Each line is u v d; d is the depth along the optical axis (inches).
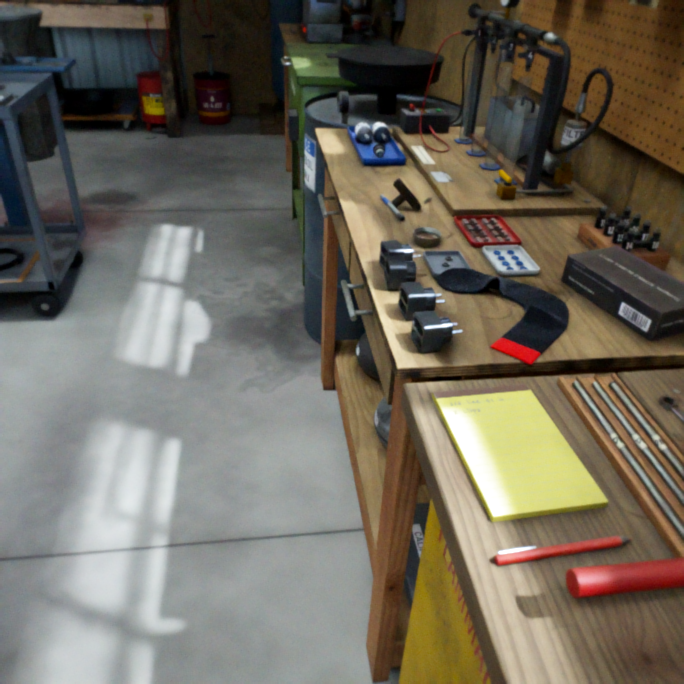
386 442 66.25
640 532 23.81
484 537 23.33
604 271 38.14
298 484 72.06
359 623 57.85
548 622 20.51
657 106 44.94
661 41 44.19
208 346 95.01
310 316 96.59
